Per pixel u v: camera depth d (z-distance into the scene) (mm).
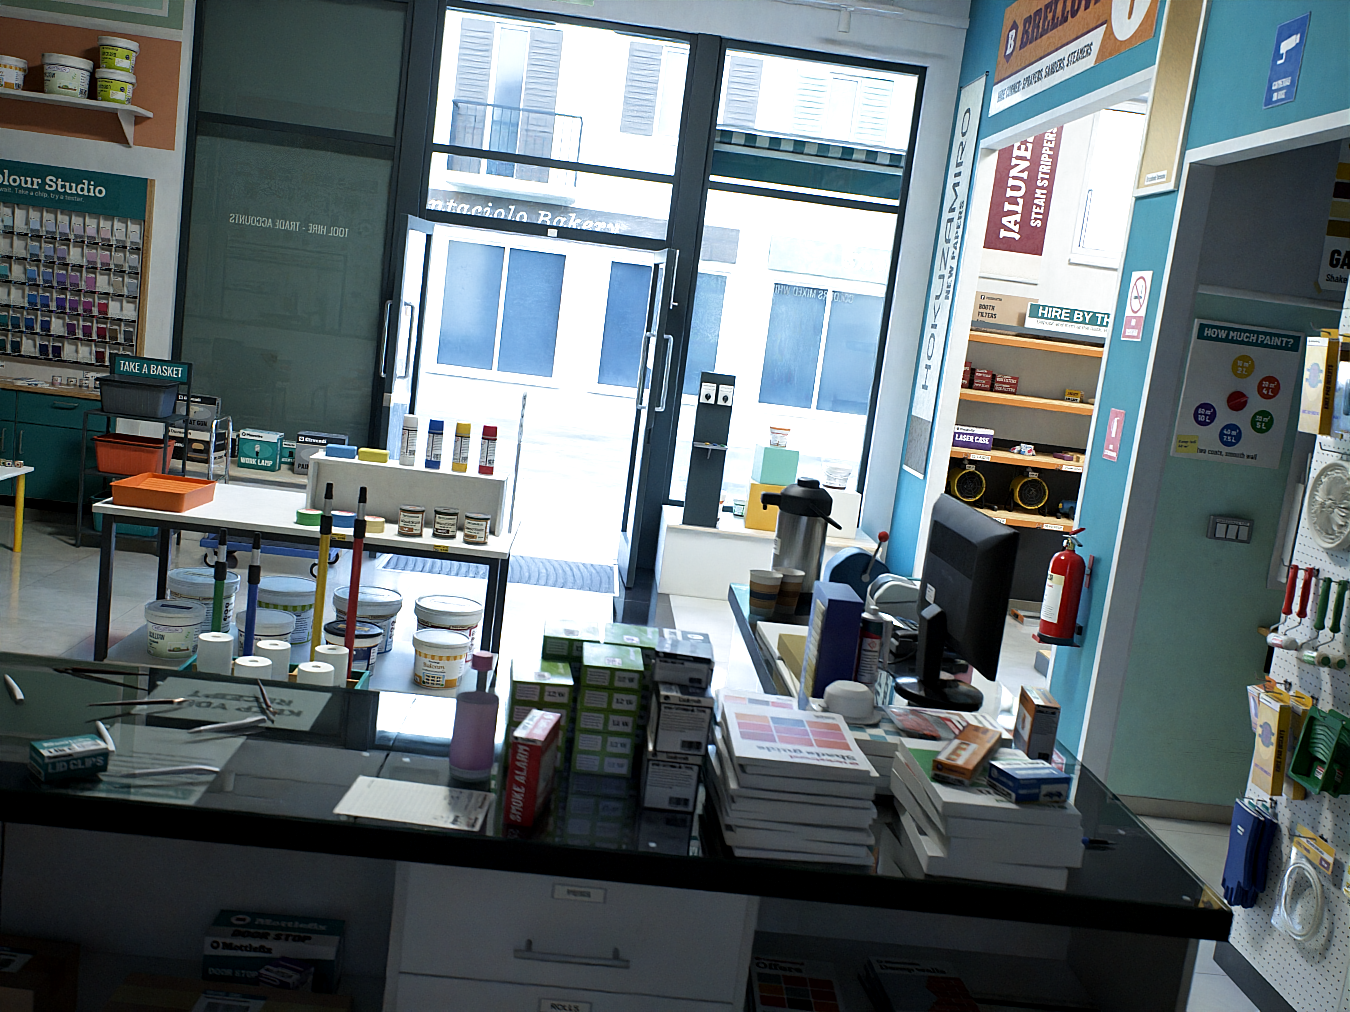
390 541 5092
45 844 2307
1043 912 1922
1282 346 5080
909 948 2404
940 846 1945
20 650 5621
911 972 2214
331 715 2308
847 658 2497
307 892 2345
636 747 2345
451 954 1910
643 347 8216
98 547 7649
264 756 2079
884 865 1964
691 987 1937
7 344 8620
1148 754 5331
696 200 8717
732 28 8558
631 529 8368
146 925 2340
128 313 8599
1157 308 5105
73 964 2119
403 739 2235
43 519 8196
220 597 3998
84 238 8512
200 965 2338
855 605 2482
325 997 2106
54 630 5962
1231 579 5233
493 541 5303
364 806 1908
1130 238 5457
